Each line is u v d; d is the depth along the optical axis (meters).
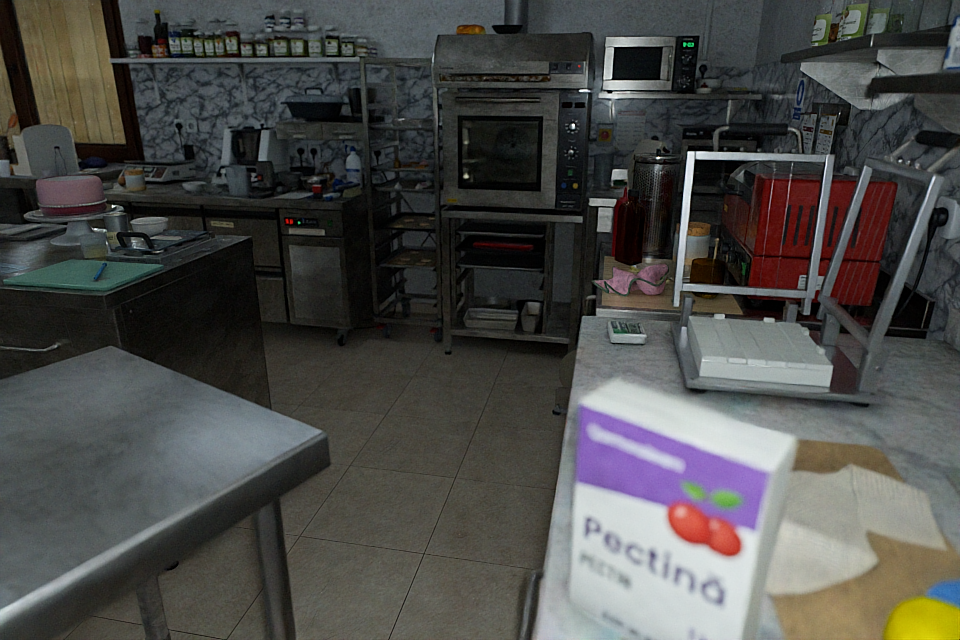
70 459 0.847
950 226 1.279
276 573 0.972
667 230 1.913
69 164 3.734
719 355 1.038
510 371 3.272
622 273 1.614
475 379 3.178
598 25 3.376
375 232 3.726
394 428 2.711
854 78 1.756
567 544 0.693
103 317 1.585
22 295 1.576
